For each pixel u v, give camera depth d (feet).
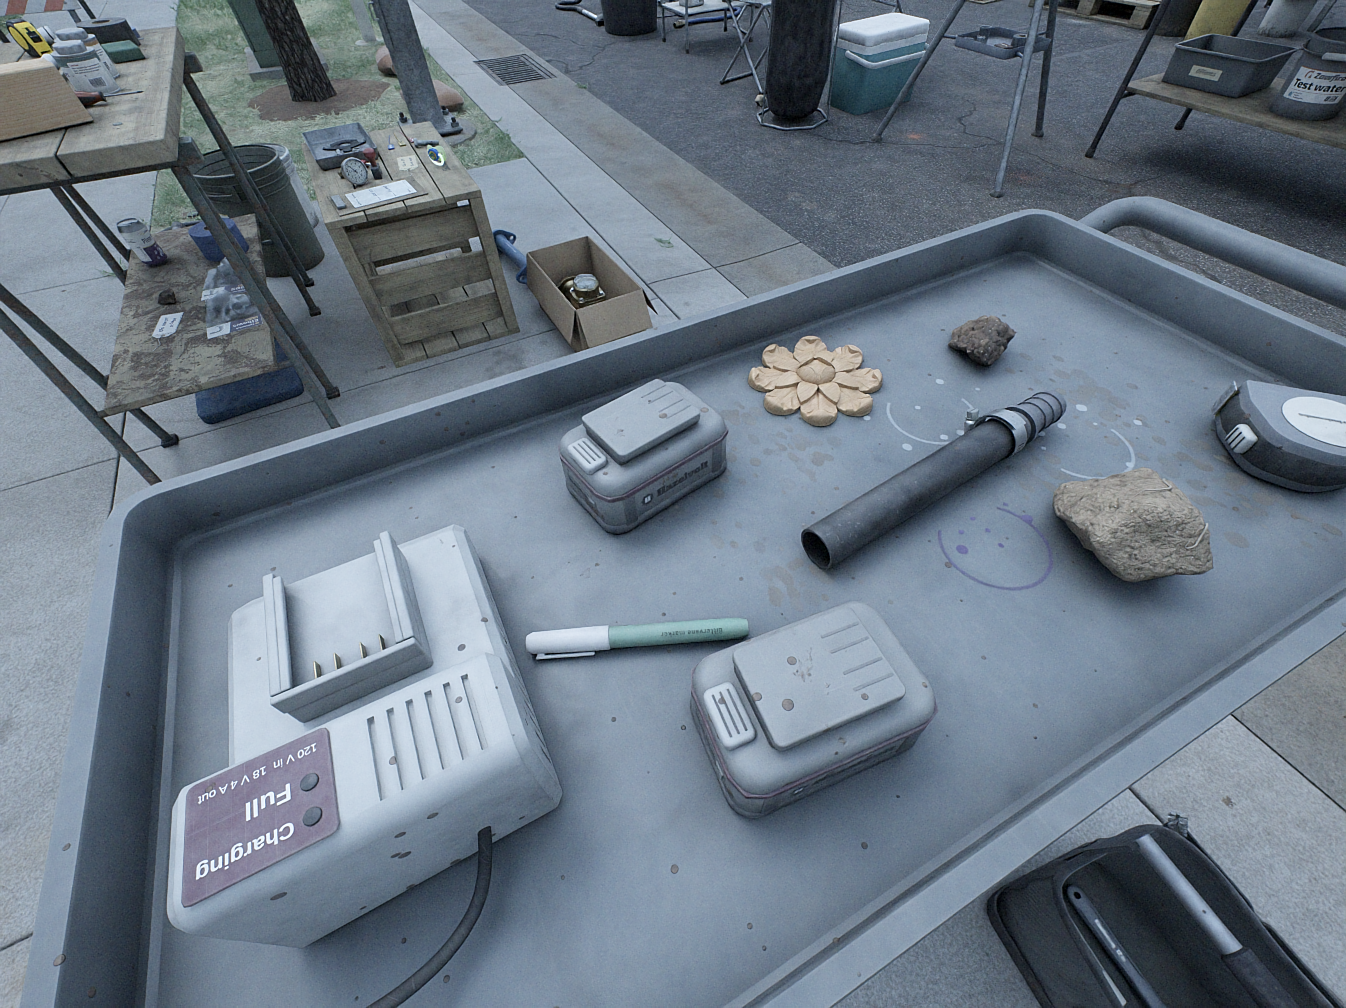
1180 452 1.506
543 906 0.921
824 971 0.745
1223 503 1.396
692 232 8.160
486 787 0.802
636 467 1.295
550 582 1.307
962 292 2.024
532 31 15.794
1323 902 3.063
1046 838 0.832
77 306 7.192
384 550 1.040
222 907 0.697
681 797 1.015
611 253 7.728
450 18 17.065
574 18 16.630
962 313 1.942
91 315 7.053
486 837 0.896
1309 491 1.394
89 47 4.128
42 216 8.857
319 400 5.199
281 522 1.444
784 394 1.669
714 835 0.976
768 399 1.641
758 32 15.045
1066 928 2.444
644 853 0.962
